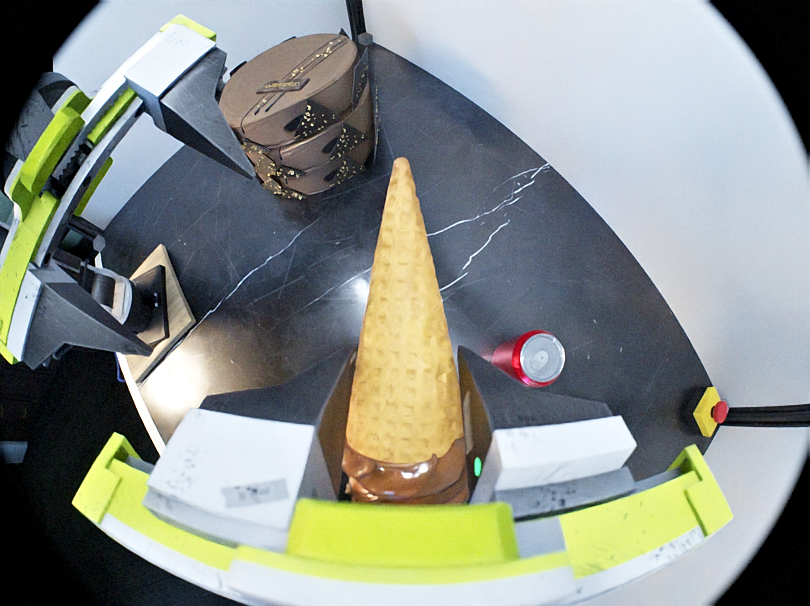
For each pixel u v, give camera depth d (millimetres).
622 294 462
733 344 327
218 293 484
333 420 89
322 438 76
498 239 488
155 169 558
